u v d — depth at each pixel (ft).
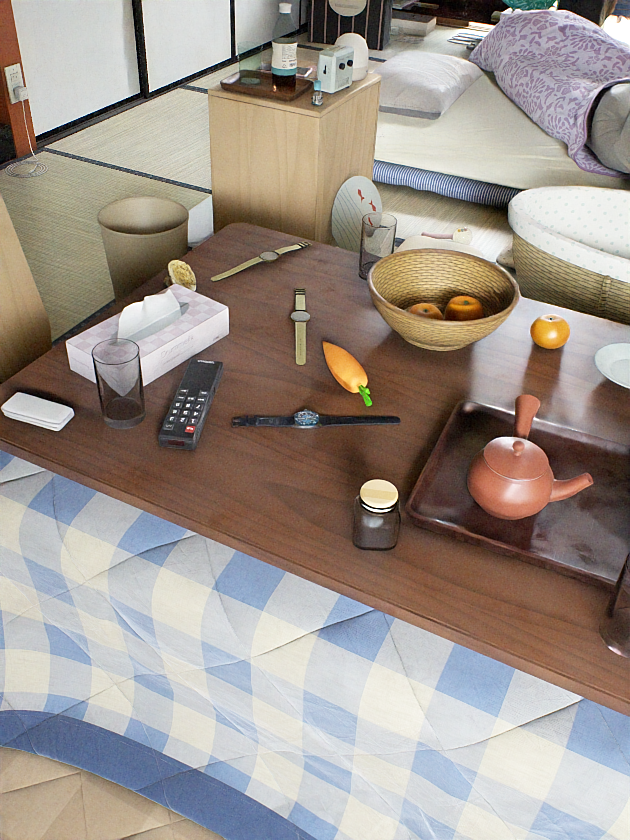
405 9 14.895
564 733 2.672
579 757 2.632
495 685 2.791
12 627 3.833
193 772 3.708
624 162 8.528
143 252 6.222
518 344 4.312
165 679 3.602
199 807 3.604
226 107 7.076
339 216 7.648
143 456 3.479
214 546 3.225
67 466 3.421
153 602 3.185
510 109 10.999
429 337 4.033
